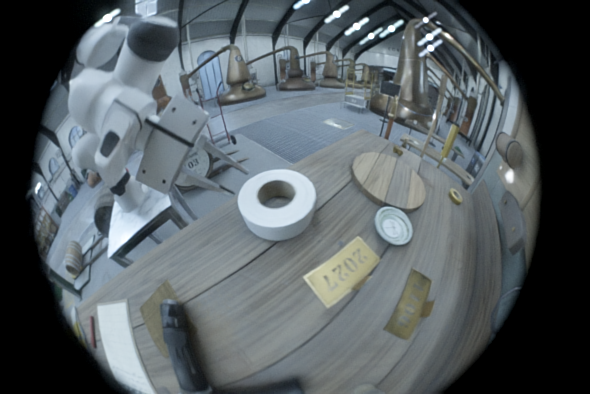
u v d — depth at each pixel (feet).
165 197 1.426
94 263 2.250
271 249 0.865
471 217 0.730
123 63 0.190
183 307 0.519
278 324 0.544
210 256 0.827
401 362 0.219
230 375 0.291
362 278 0.670
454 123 0.906
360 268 0.719
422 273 0.591
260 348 0.441
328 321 0.536
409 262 0.674
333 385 0.236
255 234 0.945
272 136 8.830
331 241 0.876
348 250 0.812
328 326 0.514
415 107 9.734
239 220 1.030
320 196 1.152
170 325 0.363
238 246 0.883
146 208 1.307
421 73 7.875
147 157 0.453
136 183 1.339
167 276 0.688
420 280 0.560
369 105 14.025
